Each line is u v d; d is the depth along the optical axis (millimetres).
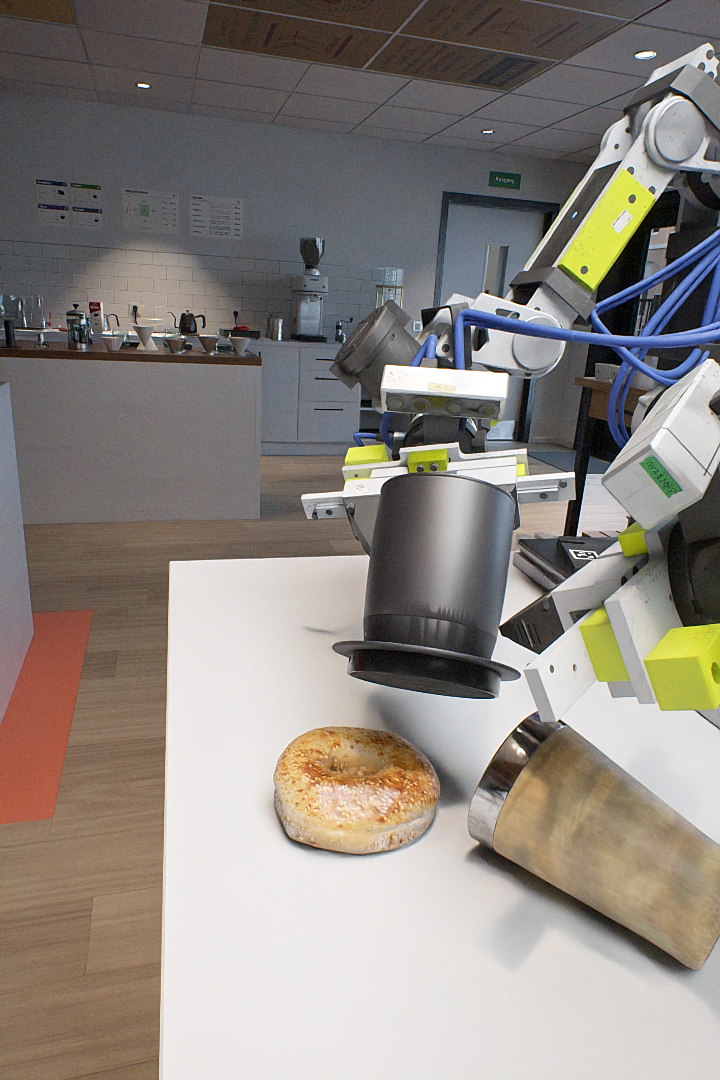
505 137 5464
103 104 5163
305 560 812
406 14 3319
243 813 407
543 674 243
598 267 556
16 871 1507
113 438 3689
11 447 2268
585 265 554
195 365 3680
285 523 3984
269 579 751
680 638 258
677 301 569
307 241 5834
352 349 553
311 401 5616
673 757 483
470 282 6416
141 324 5687
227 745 468
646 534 284
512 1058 281
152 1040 1182
